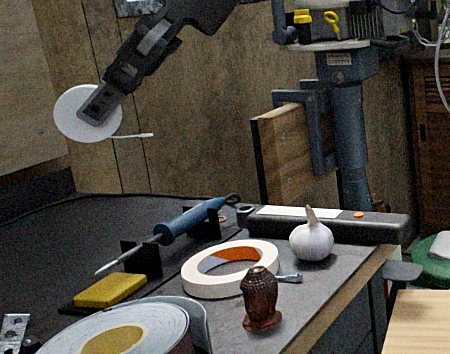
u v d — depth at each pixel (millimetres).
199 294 736
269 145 1297
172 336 572
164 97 1387
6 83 1031
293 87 1860
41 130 1082
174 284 776
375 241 825
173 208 1036
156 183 1371
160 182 1381
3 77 1027
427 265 1619
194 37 1470
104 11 1246
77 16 1194
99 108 564
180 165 1435
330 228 844
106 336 597
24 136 1058
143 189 1339
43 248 933
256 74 1690
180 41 583
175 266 815
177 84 1422
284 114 1317
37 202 1110
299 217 865
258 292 649
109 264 754
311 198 1968
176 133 1421
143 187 1339
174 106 1414
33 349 632
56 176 1139
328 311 709
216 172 1548
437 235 1759
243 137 1643
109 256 879
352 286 763
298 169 1372
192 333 643
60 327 713
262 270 658
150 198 1097
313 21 1343
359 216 842
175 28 559
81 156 1204
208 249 820
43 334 704
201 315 623
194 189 1478
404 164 2684
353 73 1345
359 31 1320
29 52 1064
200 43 1489
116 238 938
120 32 1280
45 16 1138
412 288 2398
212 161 1533
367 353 876
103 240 936
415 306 833
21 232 1005
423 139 2656
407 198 2722
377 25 1298
